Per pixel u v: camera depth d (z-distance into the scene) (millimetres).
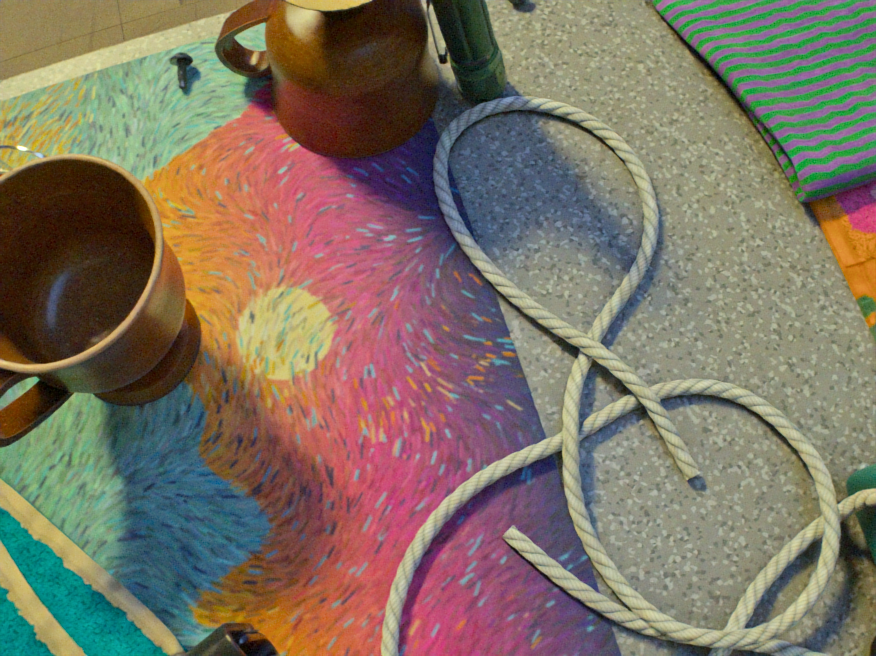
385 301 426
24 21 1600
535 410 408
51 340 372
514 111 464
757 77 447
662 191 448
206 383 412
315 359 416
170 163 452
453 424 406
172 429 405
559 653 372
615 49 478
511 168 452
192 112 462
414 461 400
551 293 429
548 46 478
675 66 474
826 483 374
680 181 450
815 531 377
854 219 439
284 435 404
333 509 393
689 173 452
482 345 418
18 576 354
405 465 399
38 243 365
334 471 398
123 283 383
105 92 467
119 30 1587
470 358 416
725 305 427
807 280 432
